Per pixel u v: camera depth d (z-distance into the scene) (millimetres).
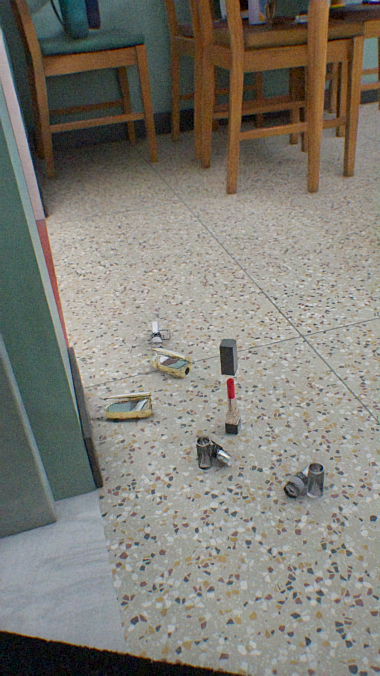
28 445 699
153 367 1075
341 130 2401
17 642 624
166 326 1200
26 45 2282
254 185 1959
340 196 1793
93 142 2665
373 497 770
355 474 807
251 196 1864
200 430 913
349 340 1098
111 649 622
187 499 794
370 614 631
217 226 1662
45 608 670
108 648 623
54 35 2414
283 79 2783
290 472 821
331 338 1109
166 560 712
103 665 593
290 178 1992
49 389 714
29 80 2346
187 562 707
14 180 577
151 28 2506
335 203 1744
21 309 649
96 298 1336
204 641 621
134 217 1786
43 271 731
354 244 1475
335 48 1733
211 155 2341
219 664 599
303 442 871
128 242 1614
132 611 658
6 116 688
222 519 759
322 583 668
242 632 626
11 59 2413
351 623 625
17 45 2394
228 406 876
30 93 2372
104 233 1690
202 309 1249
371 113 2757
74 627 647
